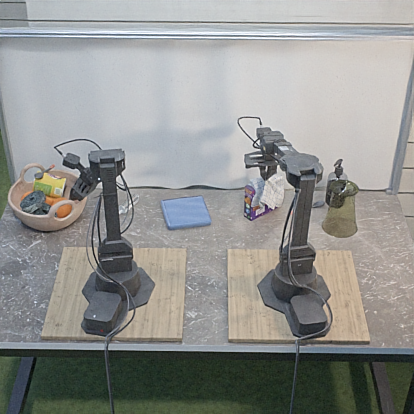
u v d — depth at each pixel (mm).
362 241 2499
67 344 2135
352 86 2502
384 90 2499
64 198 2564
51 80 2499
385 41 2396
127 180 2727
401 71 2452
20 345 2140
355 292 2279
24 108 2557
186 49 2423
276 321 2181
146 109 2561
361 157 2664
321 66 2452
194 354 2166
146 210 2633
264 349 2134
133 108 2553
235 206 2653
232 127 2583
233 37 2357
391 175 2701
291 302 2167
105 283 2200
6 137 2590
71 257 2406
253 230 2545
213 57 2443
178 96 2520
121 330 2123
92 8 2377
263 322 2178
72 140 2409
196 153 2675
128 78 2484
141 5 2368
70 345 2137
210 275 2363
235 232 2536
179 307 2226
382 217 2604
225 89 2499
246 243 2489
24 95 2528
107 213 2124
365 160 2668
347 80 2489
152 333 2142
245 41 2399
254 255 2416
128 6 2371
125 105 2543
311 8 2364
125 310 2203
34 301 2267
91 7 2375
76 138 2630
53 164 2673
